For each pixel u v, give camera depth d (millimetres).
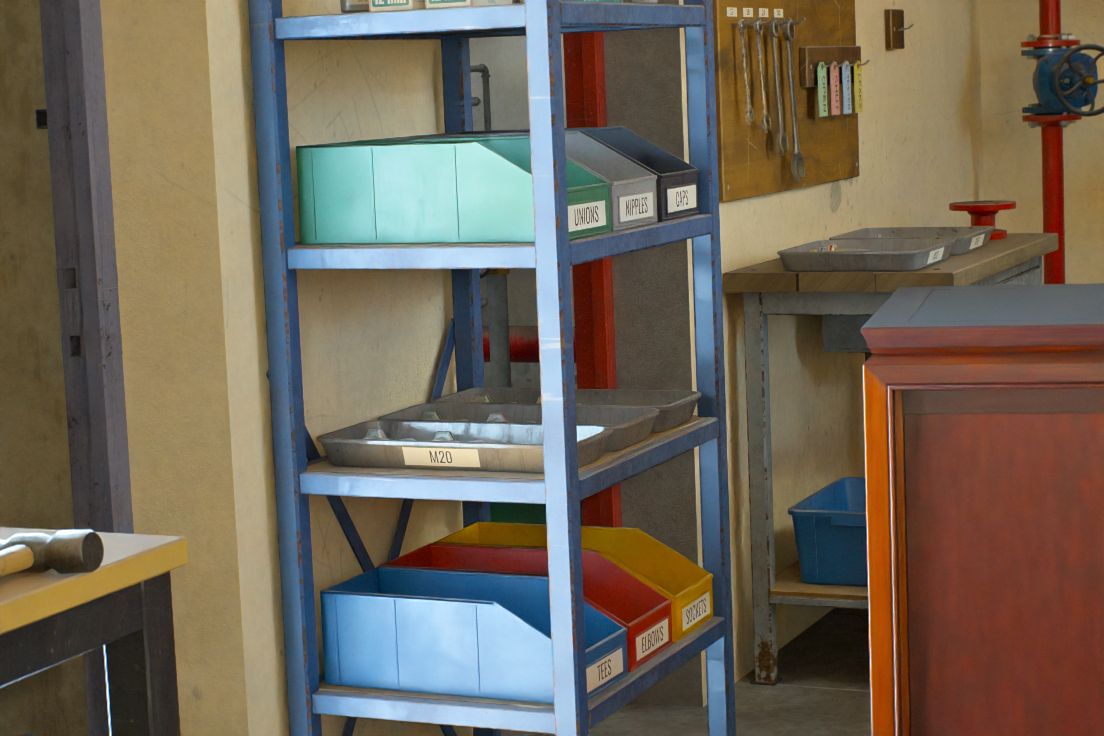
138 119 3028
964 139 6569
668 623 3294
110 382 3061
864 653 5045
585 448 3029
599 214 3039
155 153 3024
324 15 2992
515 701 3045
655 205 3228
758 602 4811
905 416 2736
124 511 3094
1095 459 2690
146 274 3054
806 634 5236
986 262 4764
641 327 4620
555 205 2887
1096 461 2690
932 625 2760
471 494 2994
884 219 5831
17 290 3534
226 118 3014
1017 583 2730
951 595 2750
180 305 3039
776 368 5069
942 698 2769
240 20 3042
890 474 2728
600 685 3066
